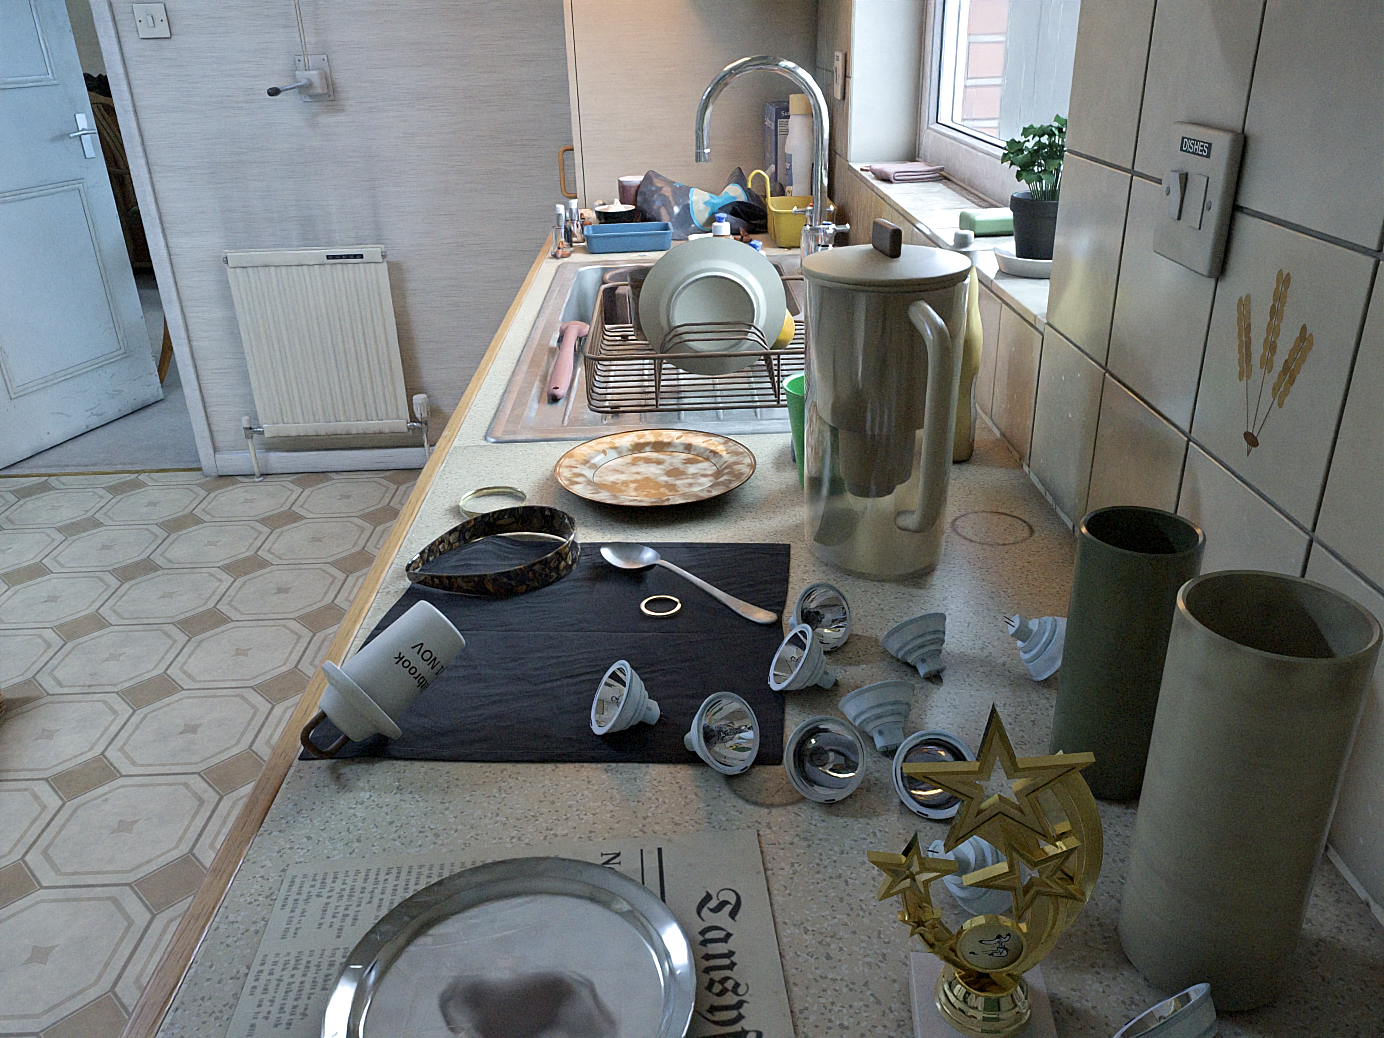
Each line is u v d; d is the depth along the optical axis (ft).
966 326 3.394
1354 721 1.407
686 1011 1.583
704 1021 1.615
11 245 11.754
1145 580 1.838
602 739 2.260
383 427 11.216
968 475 3.484
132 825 6.525
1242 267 2.119
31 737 7.375
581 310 6.457
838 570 2.919
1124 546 2.028
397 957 1.730
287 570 9.532
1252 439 2.103
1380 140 1.691
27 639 8.575
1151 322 2.536
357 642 2.653
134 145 10.135
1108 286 2.780
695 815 2.043
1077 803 1.394
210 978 1.726
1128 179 2.634
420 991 1.670
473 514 3.276
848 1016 1.625
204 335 10.973
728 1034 1.593
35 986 5.441
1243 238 2.112
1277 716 1.382
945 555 2.981
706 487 3.330
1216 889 1.519
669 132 8.327
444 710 2.372
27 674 8.104
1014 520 3.170
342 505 10.789
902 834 1.979
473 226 10.577
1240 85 2.101
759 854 1.934
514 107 10.123
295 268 10.511
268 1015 1.648
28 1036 5.170
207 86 9.984
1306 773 1.414
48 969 5.538
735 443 3.635
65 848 6.358
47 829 6.515
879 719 2.181
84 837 6.440
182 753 7.161
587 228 7.125
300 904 1.856
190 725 7.447
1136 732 1.969
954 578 2.859
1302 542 1.948
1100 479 2.878
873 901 1.833
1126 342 2.682
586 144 8.349
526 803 2.089
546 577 2.866
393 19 9.783
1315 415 1.893
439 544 3.041
